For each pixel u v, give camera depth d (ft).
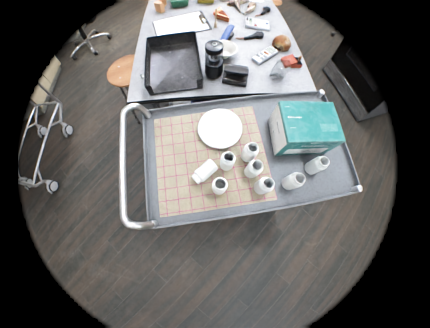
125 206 1.539
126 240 4.282
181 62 2.571
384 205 4.357
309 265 4.014
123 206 1.526
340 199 4.474
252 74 2.493
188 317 3.728
